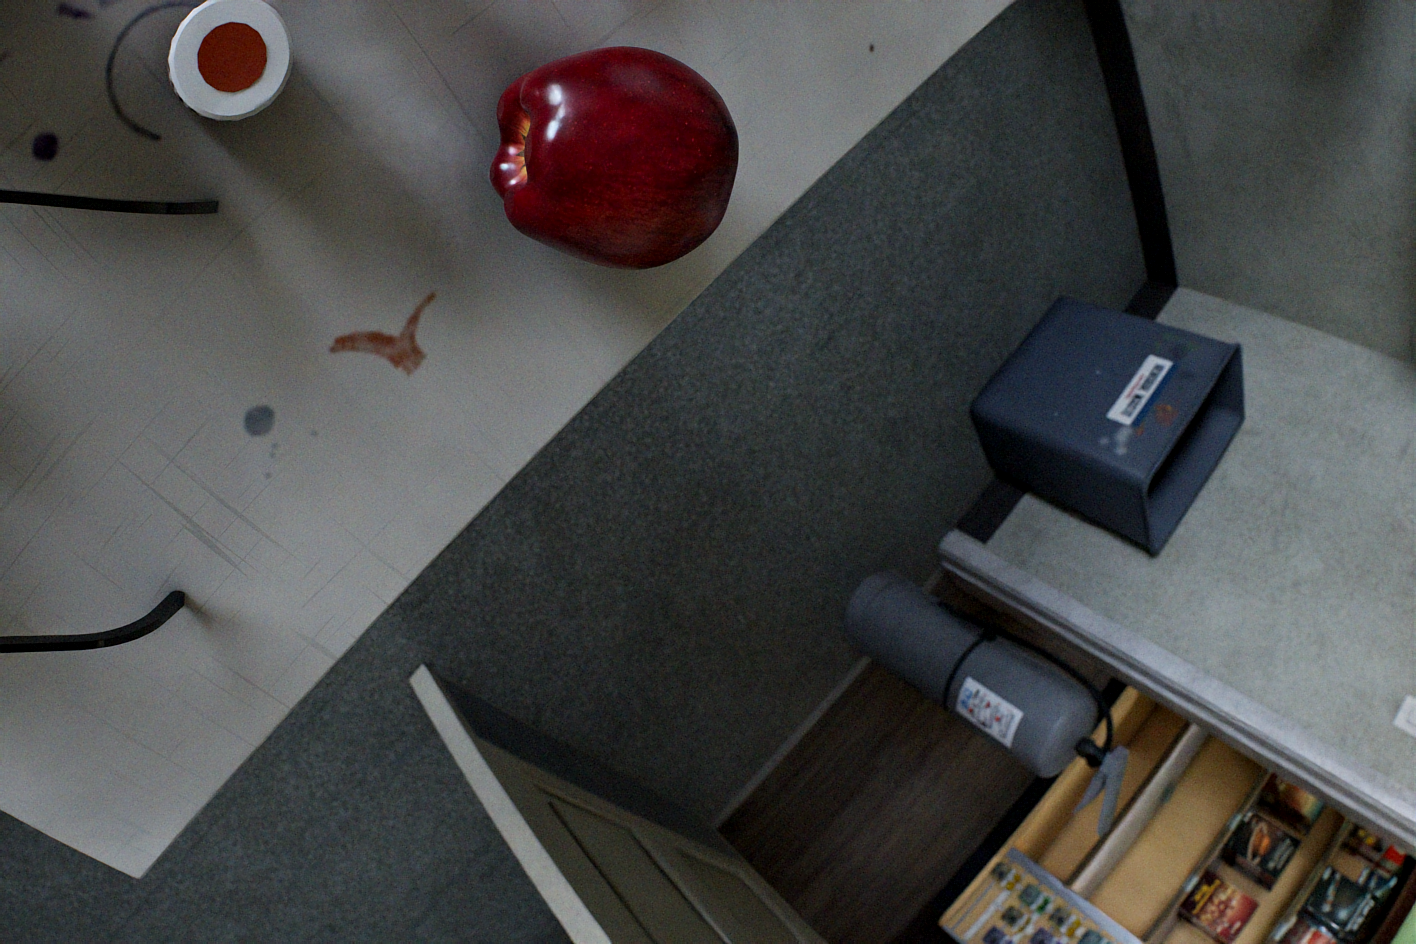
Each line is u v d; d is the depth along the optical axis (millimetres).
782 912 1644
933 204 1713
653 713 1773
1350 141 1479
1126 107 1938
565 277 317
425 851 1552
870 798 2461
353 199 262
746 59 326
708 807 2009
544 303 316
